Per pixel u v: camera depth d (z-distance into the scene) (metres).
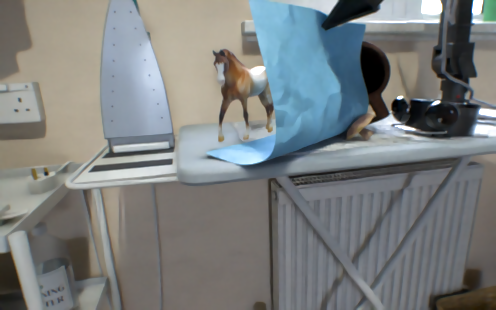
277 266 0.862
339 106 0.457
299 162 0.413
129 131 0.531
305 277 0.884
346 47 0.501
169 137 0.574
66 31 0.673
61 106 0.708
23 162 0.720
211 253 0.897
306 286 0.889
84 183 0.401
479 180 0.944
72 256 0.804
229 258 0.916
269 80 0.350
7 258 0.767
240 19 0.750
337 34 0.476
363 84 0.524
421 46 0.883
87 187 0.387
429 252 0.974
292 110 0.369
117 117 0.521
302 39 0.403
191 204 0.844
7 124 0.692
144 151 0.547
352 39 0.503
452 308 1.058
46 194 0.584
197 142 0.535
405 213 0.903
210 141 0.539
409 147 0.456
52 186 0.609
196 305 0.931
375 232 0.902
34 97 0.661
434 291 1.018
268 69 0.353
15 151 0.710
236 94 0.507
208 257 0.898
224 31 0.749
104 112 0.514
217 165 0.395
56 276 0.632
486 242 1.158
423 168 0.916
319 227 0.641
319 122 0.418
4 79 0.669
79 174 0.442
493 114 0.609
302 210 0.624
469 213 0.971
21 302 0.748
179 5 0.711
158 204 0.822
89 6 0.671
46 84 0.690
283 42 0.379
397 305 1.001
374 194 0.859
